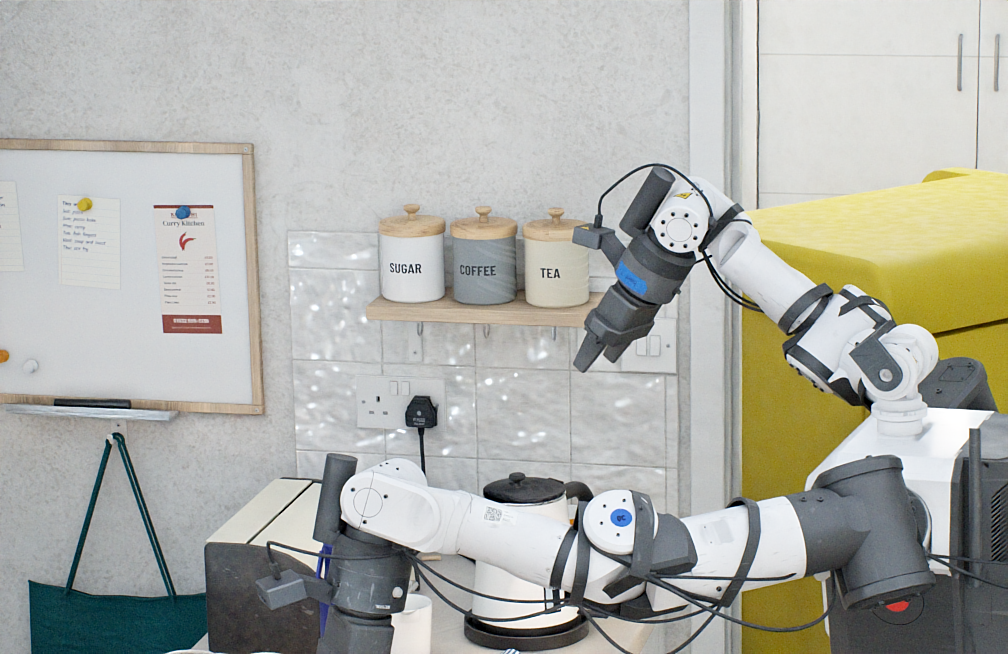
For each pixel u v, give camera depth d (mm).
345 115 4190
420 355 4241
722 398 4138
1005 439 3045
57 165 4314
